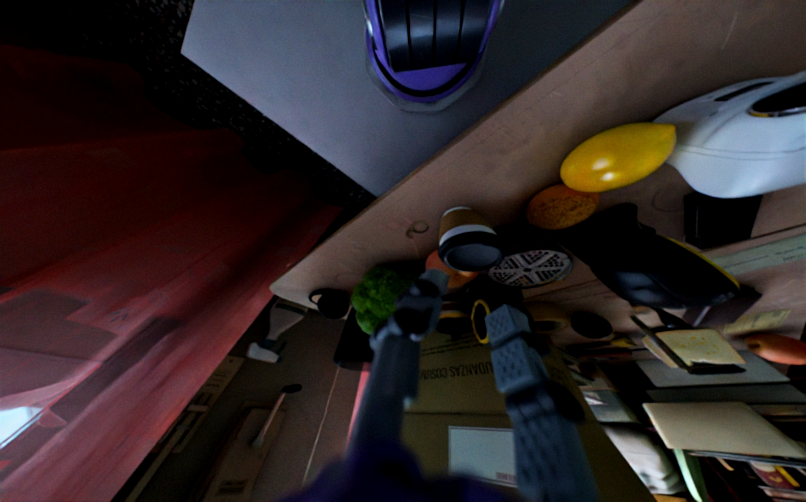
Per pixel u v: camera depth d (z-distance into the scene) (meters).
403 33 0.123
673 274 0.185
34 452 0.348
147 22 0.624
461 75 0.228
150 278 0.400
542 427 0.058
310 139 0.373
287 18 0.263
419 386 0.492
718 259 0.321
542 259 0.252
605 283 0.232
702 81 0.170
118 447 0.309
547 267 0.262
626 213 0.248
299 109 0.339
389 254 0.358
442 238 0.224
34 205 0.390
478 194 0.260
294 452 0.530
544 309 0.427
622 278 0.212
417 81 0.208
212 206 0.580
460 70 0.200
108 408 0.337
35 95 0.533
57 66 0.545
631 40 0.155
